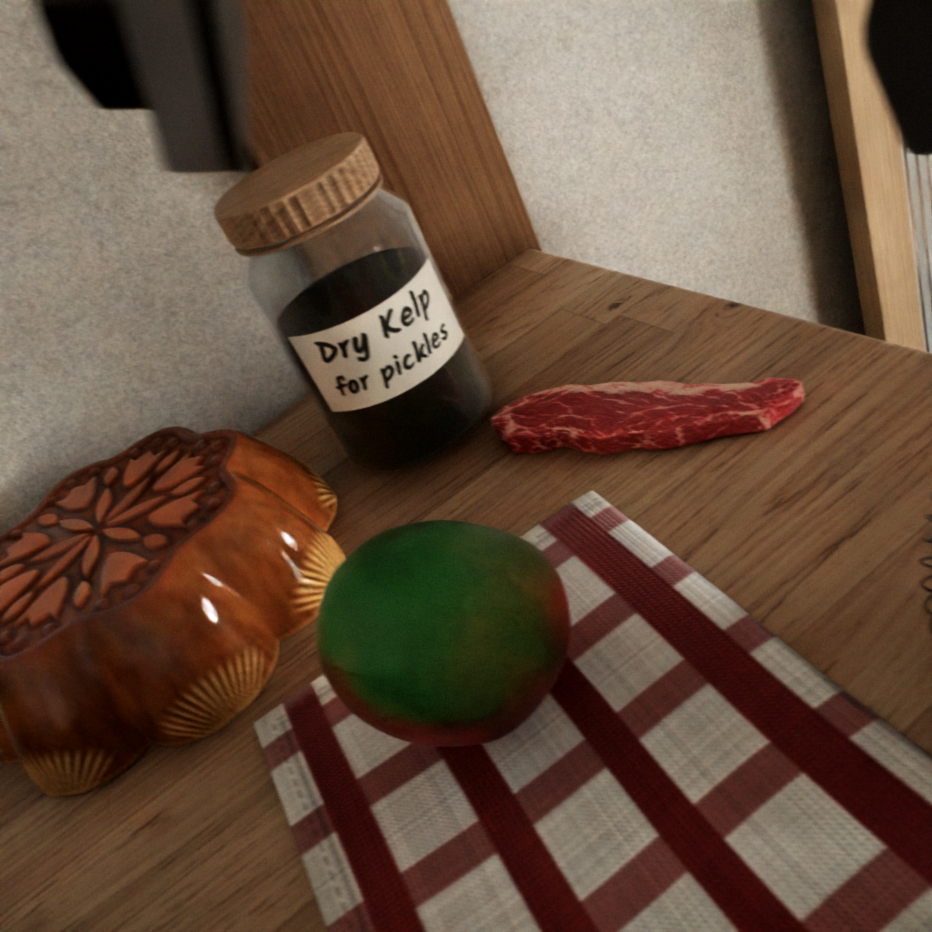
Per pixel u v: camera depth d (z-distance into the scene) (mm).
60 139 455
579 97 592
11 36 430
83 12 68
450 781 290
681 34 614
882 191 709
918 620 271
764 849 234
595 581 332
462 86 537
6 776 388
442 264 572
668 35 609
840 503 319
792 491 332
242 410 553
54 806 361
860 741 247
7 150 445
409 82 520
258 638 369
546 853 258
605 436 388
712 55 632
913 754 239
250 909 286
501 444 433
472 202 567
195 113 73
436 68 525
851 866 223
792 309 764
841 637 277
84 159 463
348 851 283
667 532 342
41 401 494
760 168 691
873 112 674
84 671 349
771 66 661
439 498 419
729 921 224
